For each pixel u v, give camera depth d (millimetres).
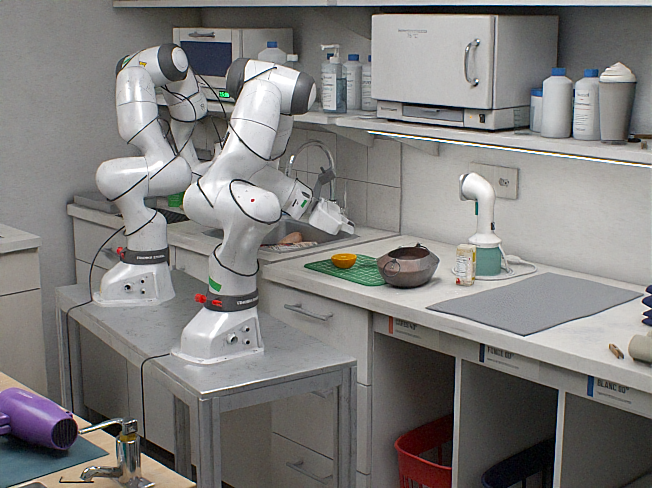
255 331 2335
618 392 2130
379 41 2808
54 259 3830
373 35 2821
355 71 3216
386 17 2775
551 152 2486
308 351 2353
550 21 2691
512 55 2604
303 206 2577
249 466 3222
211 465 2152
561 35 2751
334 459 2363
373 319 2651
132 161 2684
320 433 2854
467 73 2548
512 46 2598
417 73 2723
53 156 3757
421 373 2820
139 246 2720
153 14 3770
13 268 3145
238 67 2390
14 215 3689
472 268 2668
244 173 2330
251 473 3220
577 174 2782
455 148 3089
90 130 3844
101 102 3856
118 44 3865
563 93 2491
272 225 2248
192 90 2898
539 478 2775
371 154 3343
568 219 2827
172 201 3725
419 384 2822
